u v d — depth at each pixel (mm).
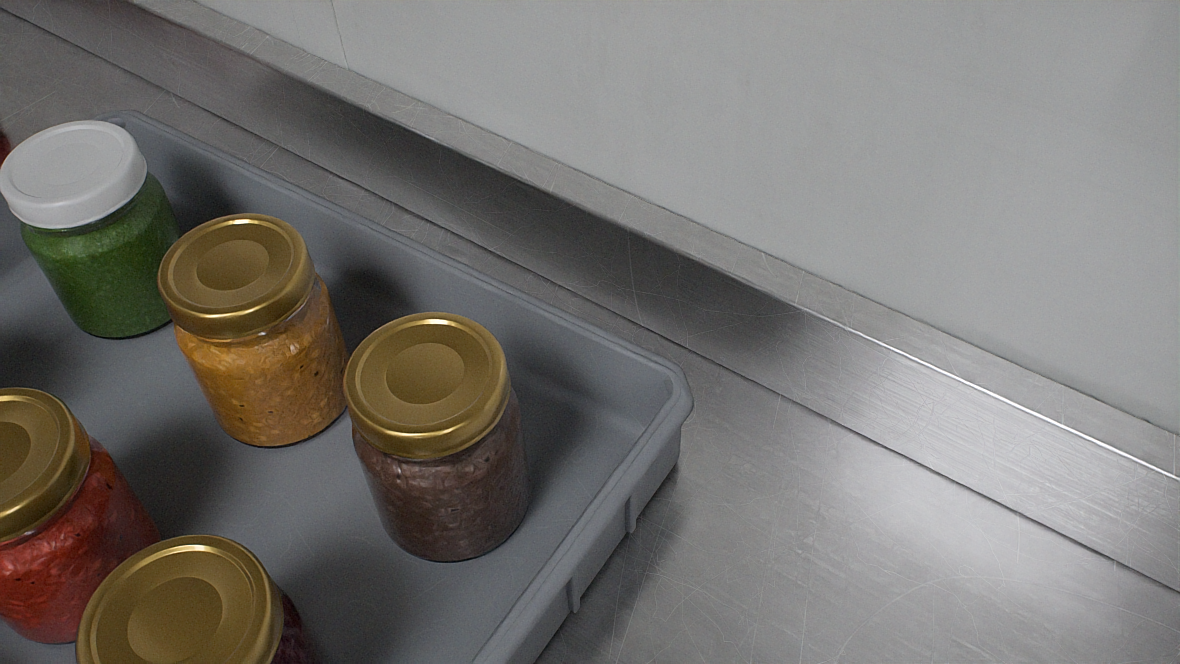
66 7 640
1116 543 407
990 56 331
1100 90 317
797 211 424
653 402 438
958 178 368
